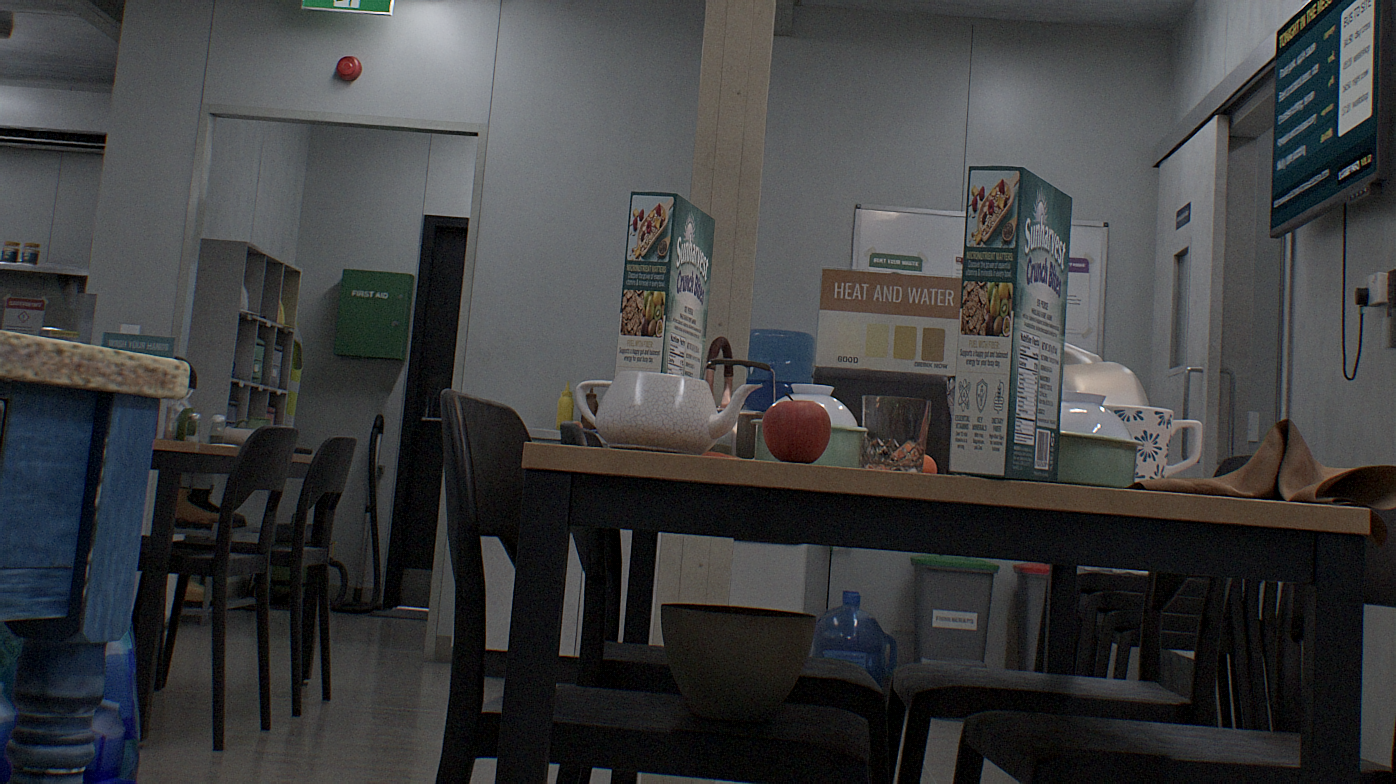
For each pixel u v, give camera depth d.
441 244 11.113
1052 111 8.167
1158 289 7.733
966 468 1.930
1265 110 6.551
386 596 10.693
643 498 1.930
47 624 1.348
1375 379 5.002
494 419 2.518
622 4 8.279
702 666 2.278
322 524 6.284
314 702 6.134
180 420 6.080
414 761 5.035
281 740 5.227
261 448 5.141
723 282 4.301
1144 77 8.185
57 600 1.335
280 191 10.624
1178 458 7.097
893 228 8.080
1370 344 5.067
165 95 8.244
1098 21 8.148
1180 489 2.016
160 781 4.413
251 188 10.061
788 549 7.480
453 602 7.858
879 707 2.889
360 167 11.126
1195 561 1.914
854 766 2.074
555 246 8.103
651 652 3.170
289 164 10.768
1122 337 7.997
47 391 1.318
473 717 2.116
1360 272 5.205
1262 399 7.943
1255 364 7.968
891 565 7.853
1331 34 5.314
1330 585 1.903
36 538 1.311
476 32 8.269
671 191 8.135
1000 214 1.963
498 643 7.338
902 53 8.221
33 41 10.251
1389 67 4.849
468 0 8.294
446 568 7.882
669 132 8.179
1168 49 8.204
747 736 2.120
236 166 9.766
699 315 2.442
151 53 8.277
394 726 5.704
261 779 4.553
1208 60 7.409
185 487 9.158
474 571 2.120
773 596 7.450
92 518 1.355
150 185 8.178
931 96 8.187
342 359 10.936
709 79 4.383
